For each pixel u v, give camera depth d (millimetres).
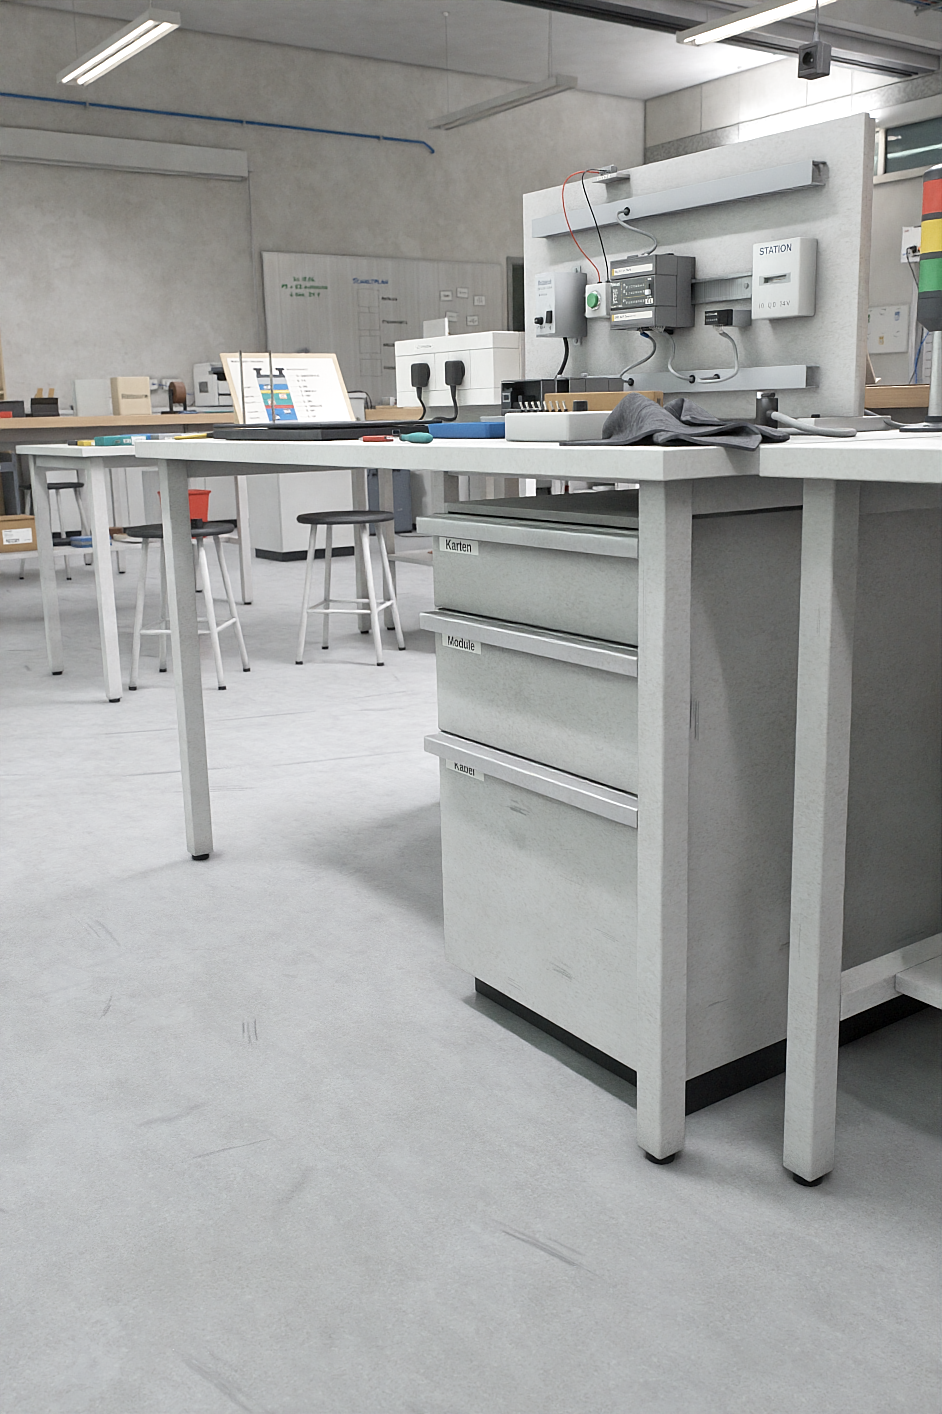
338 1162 1488
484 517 1654
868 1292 1250
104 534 3810
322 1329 1217
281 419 4572
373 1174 1463
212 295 9890
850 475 1193
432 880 2373
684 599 1336
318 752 3287
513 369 2402
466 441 1733
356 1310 1242
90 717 3730
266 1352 1189
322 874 2417
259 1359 1181
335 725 3566
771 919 1593
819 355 1757
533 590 1578
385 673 4258
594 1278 1280
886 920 1732
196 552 6263
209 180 9733
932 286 1614
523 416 1635
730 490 1363
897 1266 1287
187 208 9671
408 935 2127
